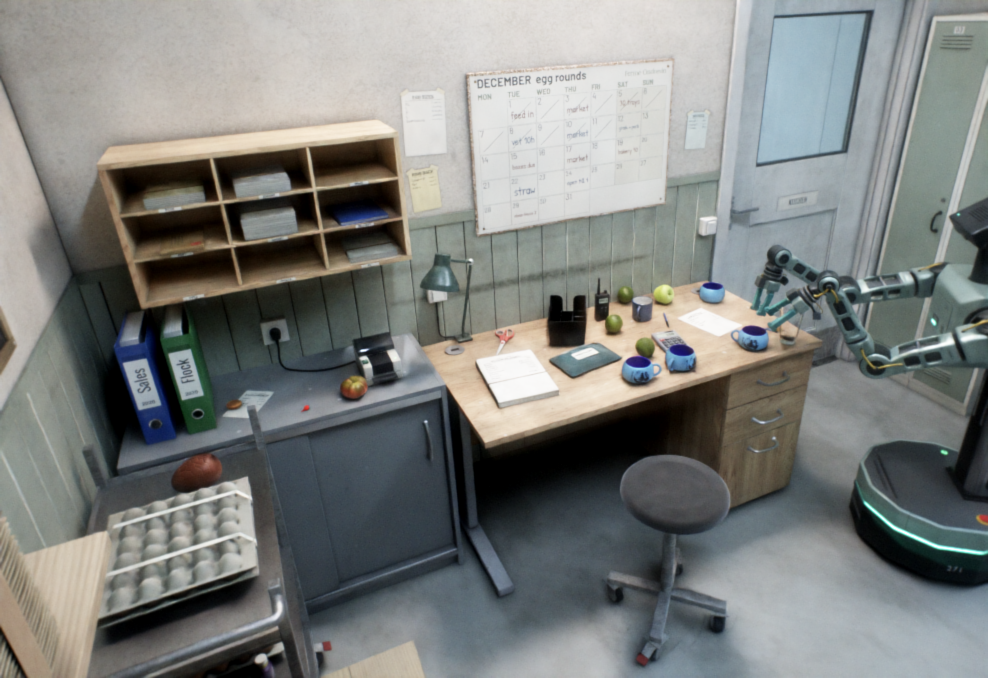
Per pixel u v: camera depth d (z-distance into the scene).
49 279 1.699
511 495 2.786
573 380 2.235
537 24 2.220
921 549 2.257
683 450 2.695
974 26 2.781
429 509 2.328
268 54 1.917
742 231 3.085
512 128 2.313
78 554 0.835
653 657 2.045
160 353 1.966
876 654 2.056
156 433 1.858
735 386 2.346
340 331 2.344
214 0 1.812
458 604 2.282
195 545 1.360
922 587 2.281
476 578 2.384
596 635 2.150
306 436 1.981
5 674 0.558
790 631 2.139
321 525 2.128
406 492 2.256
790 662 2.040
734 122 2.705
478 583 2.363
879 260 3.424
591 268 2.703
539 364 2.298
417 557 2.385
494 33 2.170
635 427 3.034
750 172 2.967
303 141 1.795
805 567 2.376
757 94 2.816
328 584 2.232
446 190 2.311
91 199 1.869
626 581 2.219
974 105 2.841
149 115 1.850
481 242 2.446
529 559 2.458
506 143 2.326
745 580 2.332
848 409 3.271
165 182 1.863
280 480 2.001
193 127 1.907
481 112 2.244
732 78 2.617
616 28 2.346
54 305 1.692
